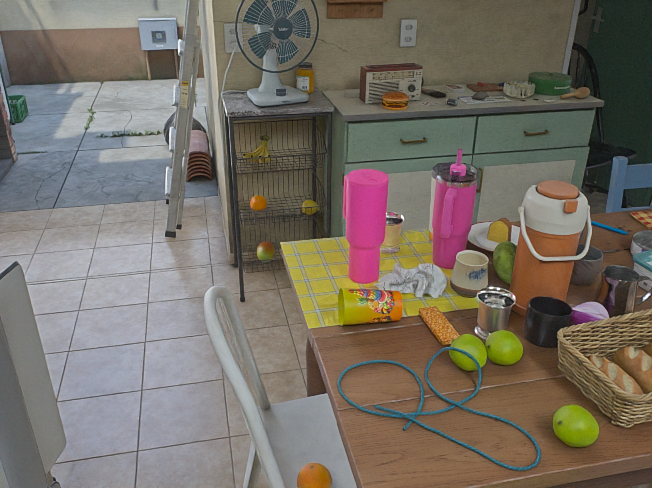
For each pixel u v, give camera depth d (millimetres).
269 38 2386
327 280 1462
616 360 1157
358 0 2563
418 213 2699
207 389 2251
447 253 1488
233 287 2883
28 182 4026
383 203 1358
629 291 1268
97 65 6507
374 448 996
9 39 6216
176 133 3100
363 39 2708
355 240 1392
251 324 2619
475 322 1314
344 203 1470
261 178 2902
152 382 2283
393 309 1273
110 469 1918
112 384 2272
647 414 1029
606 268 1314
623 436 1023
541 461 974
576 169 2776
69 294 2819
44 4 6153
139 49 6525
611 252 1601
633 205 3734
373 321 1281
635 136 3656
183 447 2001
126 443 2015
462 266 1362
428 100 2623
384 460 974
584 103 2619
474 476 947
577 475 972
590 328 1173
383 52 2754
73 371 2336
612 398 1066
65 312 2689
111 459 1954
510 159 2677
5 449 1362
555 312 1264
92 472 1907
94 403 2182
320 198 3017
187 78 2999
